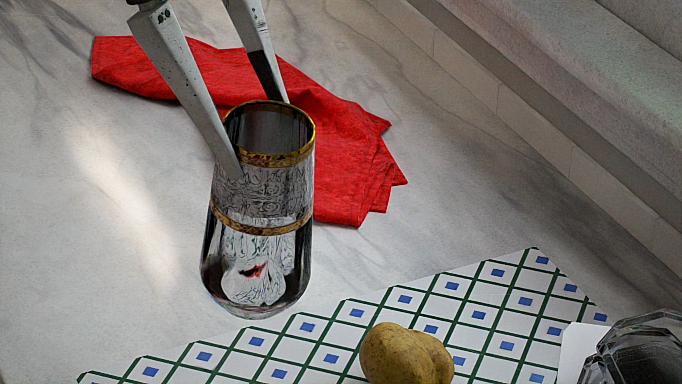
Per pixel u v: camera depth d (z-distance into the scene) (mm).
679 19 1496
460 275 1524
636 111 1438
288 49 1924
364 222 1602
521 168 1696
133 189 1648
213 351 1418
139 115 1781
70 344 1425
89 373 1389
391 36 1959
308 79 1846
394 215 1614
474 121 1781
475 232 1589
